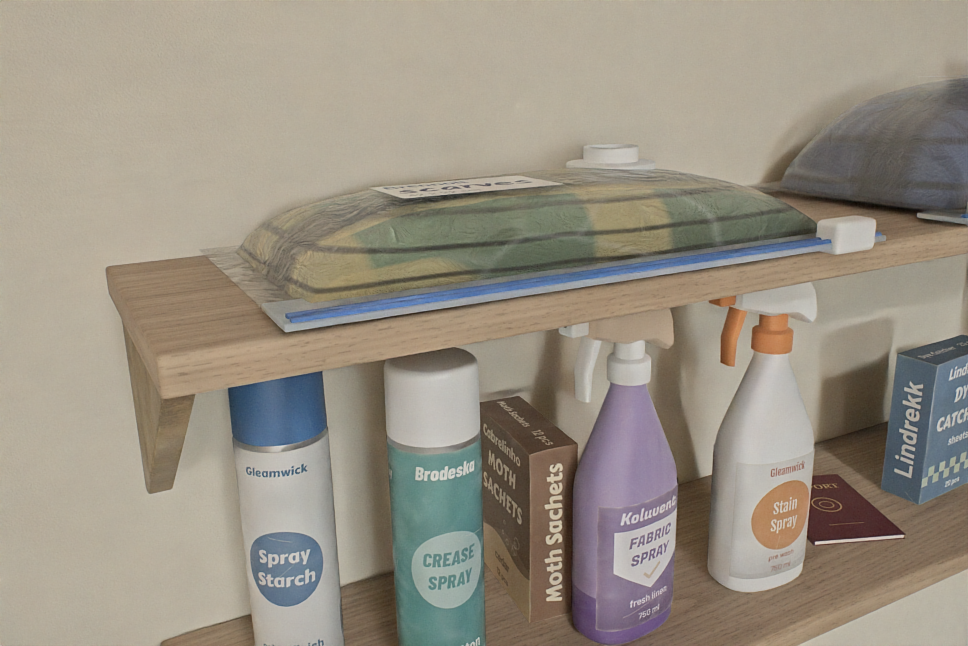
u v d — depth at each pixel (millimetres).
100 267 587
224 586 687
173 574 664
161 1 567
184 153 596
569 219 517
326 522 593
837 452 970
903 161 711
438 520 564
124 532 638
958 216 656
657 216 543
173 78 581
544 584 674
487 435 718
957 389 839
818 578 731
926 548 773
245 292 503
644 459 621
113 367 607
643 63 762
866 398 1029
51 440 598
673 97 786
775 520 695
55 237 570
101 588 640
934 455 843
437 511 562
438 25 662
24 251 563
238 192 620
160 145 587
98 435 613
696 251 550
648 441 623
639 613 647
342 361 433
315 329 426
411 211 496
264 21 601
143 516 642
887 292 1001
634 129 774
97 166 572
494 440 704
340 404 698
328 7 620
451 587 580
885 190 724
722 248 557
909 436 846
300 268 469
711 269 540
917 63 933
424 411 543
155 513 646
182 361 395
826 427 1005
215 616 689
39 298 574
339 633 623
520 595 690
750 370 688
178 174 597
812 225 603
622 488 614
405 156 675
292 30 611
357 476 721
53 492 607
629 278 494
